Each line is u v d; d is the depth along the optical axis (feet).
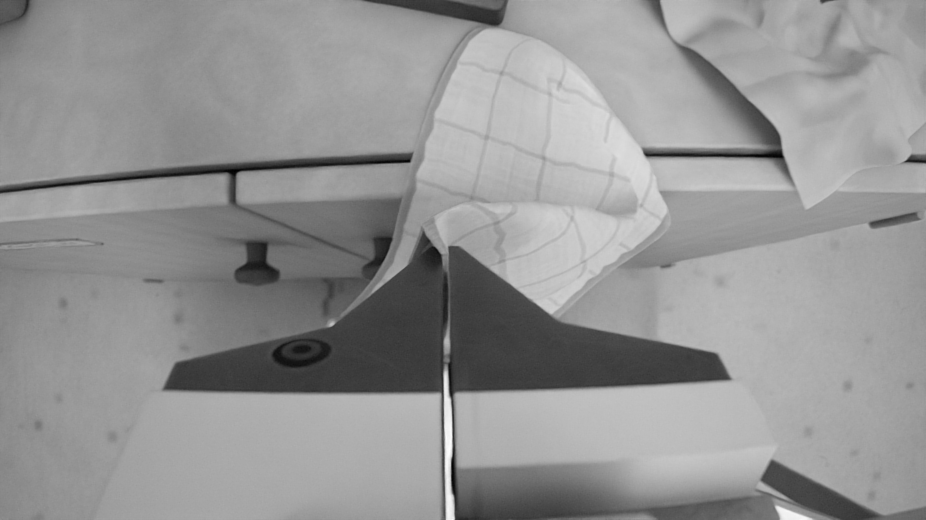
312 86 0.861
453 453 0.268
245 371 0.256
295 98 0.860
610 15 0.856
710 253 2.166
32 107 0.875
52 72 0.878
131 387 3.471
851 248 3.410
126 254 1.544
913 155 0.840
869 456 3.317
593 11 0.857
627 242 0.924
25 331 3.515
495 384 0.251
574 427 0.220
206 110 0.863
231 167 0.887
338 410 0.228
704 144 0.841
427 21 0.863
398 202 0.898
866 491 3.301
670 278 3.431
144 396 3.465
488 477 0.210
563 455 0.210
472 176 0.842
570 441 0.215
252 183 0.863
